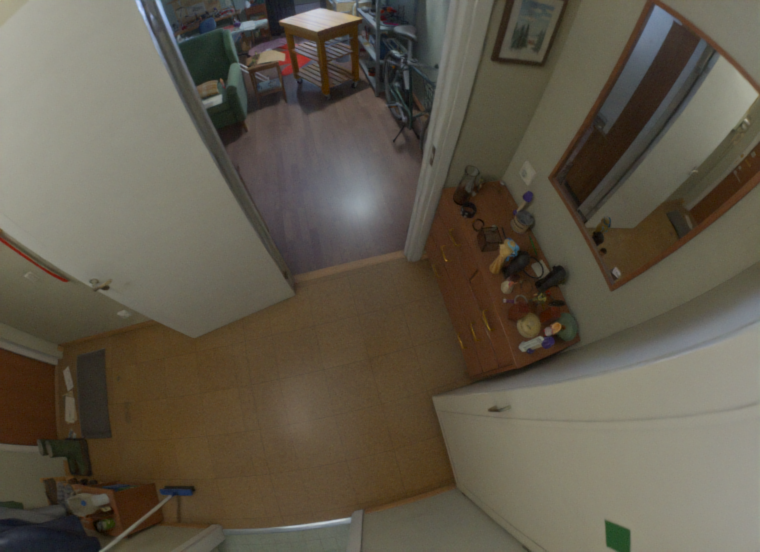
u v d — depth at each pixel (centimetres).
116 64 41.4
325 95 283.7
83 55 33.6
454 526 97.7
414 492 149.8
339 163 250.3
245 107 256.0
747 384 11.2
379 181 241.1
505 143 117.1
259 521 140.6
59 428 150.3
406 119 229.6
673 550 13.9
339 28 217.8
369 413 170.5
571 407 44.8
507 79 84.2
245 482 151.2
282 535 137.3
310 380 178.8
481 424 93.9
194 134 71.9
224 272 139.9
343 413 170.6
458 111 95.1
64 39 26.8
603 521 32.0
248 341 188.7
